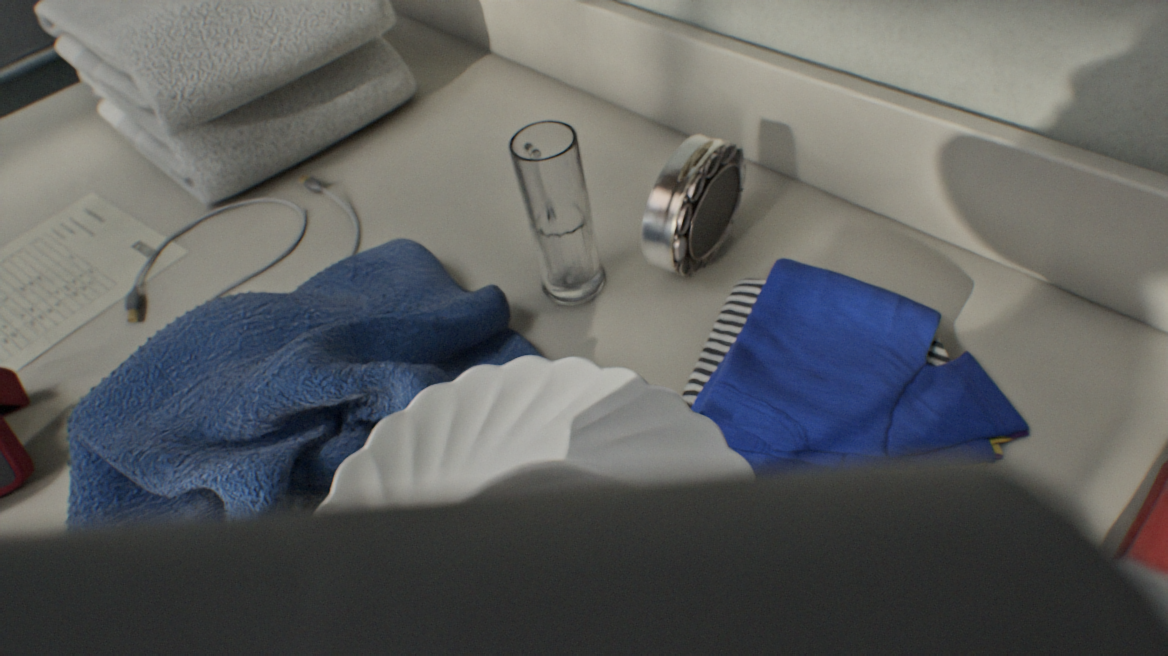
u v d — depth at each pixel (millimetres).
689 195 484
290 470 408
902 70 514
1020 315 484
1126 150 444
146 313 585
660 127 676
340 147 715
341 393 420
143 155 746
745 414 428
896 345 450
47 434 513
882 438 412
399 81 728
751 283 503
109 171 733
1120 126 439
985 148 472
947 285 509
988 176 482
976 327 482
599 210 606
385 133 722
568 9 674
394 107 736
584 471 151
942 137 488
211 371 442
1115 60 420
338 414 445
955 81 492
